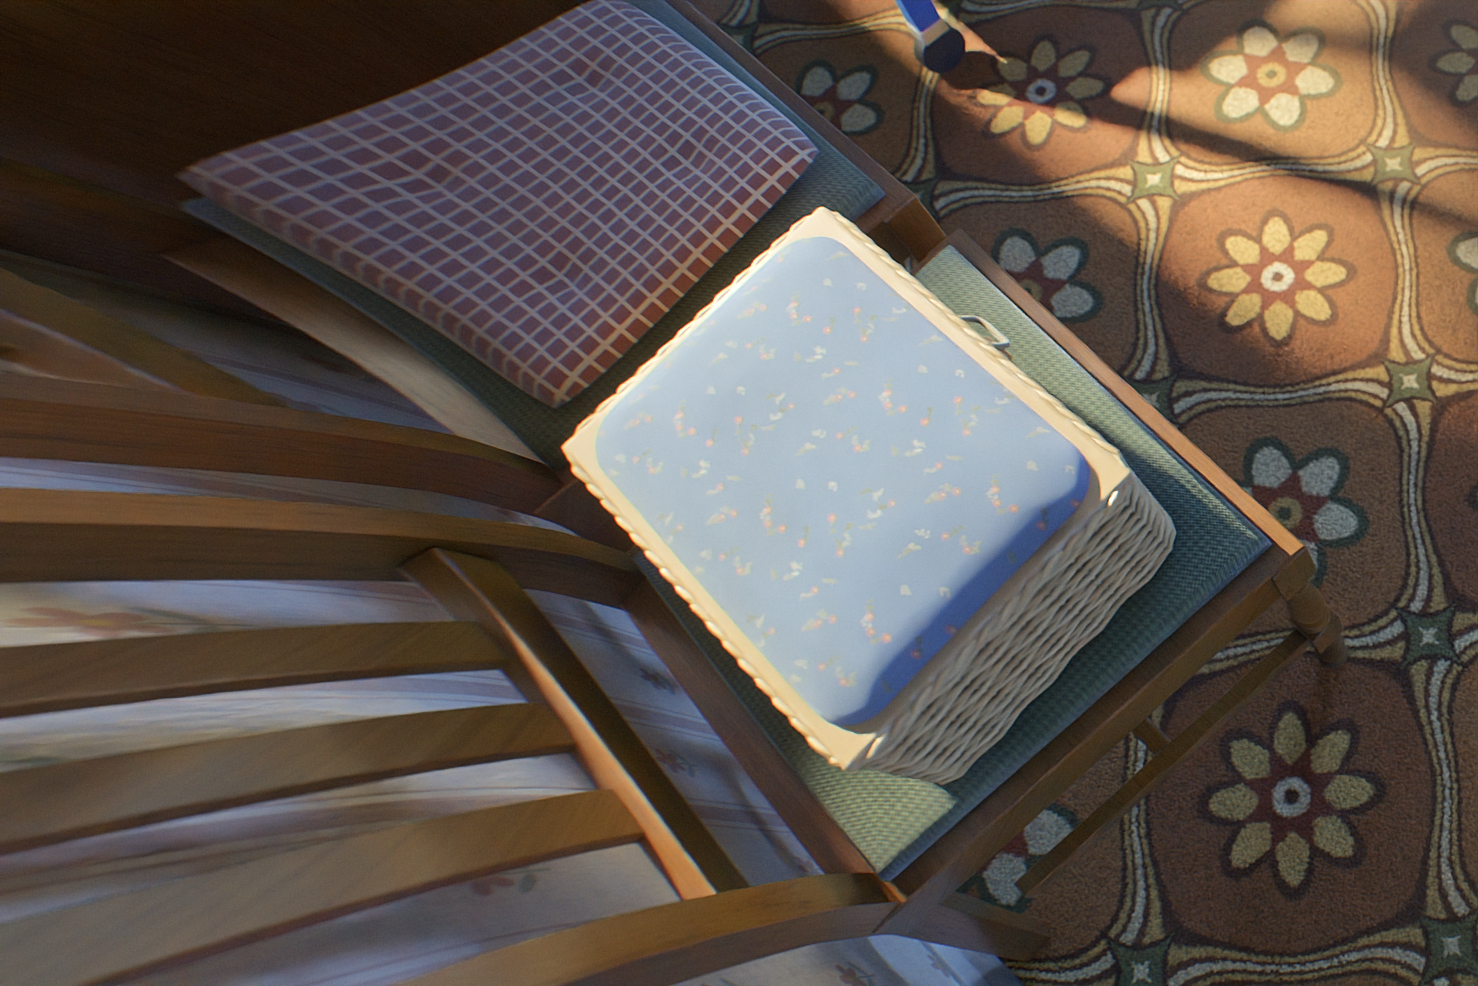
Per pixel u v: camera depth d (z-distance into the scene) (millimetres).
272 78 998
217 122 1002
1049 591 666
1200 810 1159
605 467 650
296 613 760
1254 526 810
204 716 658
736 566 621
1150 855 1142
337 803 637
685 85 900
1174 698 1201
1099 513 653
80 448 654
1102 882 1132
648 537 642
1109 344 1357
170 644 550
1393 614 1237
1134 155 1458
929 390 662
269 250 875
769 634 611
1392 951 1111
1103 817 990
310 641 574
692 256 842
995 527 633
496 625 635
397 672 585
